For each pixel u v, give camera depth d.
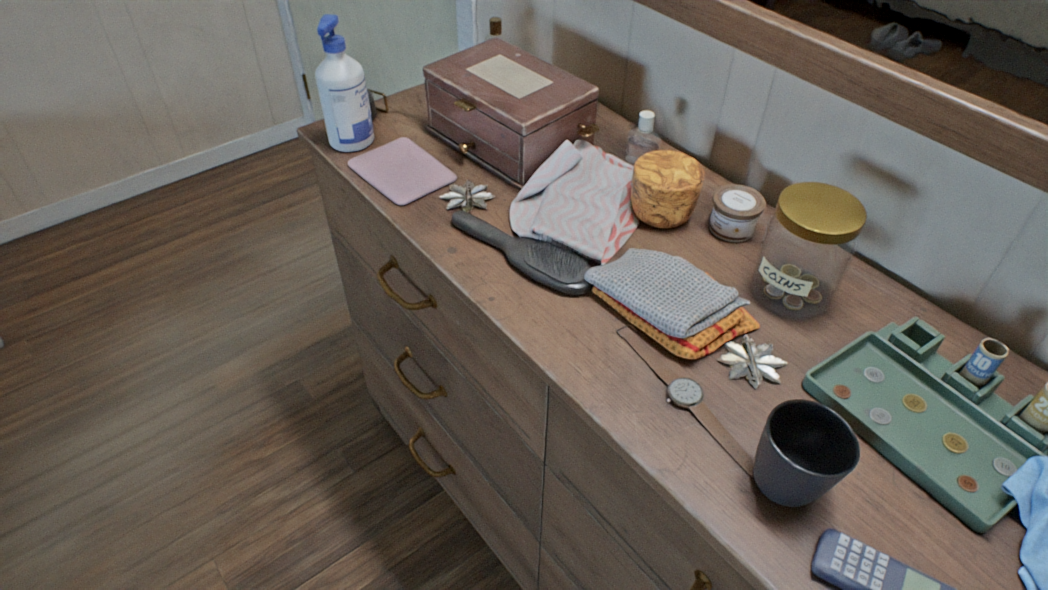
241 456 1.678
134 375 1.848
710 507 0.697
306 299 2.049
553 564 1.142
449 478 1.431
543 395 0.882
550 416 0.893
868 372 0.811
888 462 0.734
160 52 2.196
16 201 2.179
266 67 2.435
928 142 0.830
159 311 2.012
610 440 0.764
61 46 2.022
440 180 1.066
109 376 1.846
